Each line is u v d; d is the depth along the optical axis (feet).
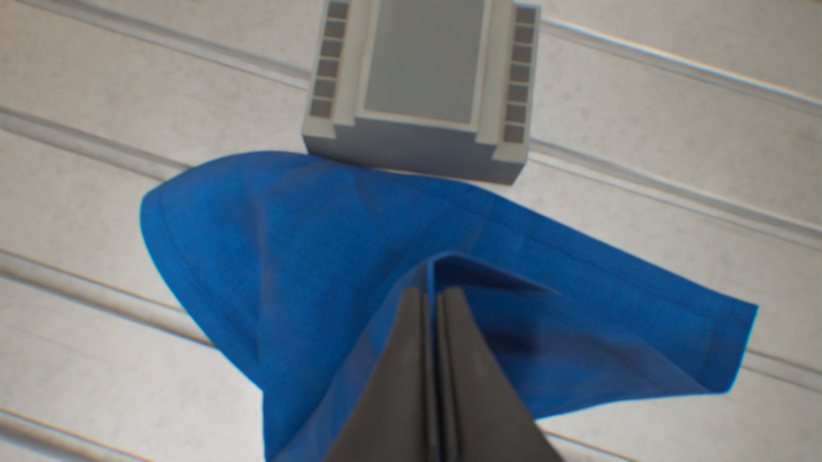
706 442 0.881
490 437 0.263
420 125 0.773
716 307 0.913
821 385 0.939
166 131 0.964
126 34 1.000
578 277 0.923
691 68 1.016
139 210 0.937
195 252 0.885
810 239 0.987
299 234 0.821
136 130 0.963
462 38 0.793
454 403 0.291
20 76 0.978
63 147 0.960
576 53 1.004
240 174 0.836
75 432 0.868
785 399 0.896
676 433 0.883
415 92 0.777
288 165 0.861
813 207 0.957
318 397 0.861
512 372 0.760
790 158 0.973
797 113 1.032
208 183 0.850
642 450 0.877
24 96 0.971
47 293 0.908
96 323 0.900
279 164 0.856
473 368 0.303
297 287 0.824
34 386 0.880
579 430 0.881
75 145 0.997
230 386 0.885
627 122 0.981
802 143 0.979
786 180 0.966
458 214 0.922
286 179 0.839
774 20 1.024
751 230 0.948
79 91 0.975
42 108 0.968
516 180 0.957
